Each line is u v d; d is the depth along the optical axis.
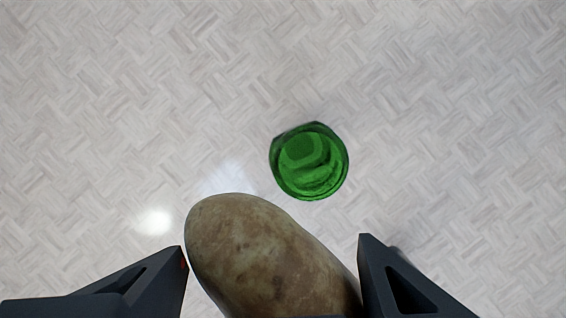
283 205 0.403
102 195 0.405
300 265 0.112
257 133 0.393
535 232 0.404
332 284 0.118
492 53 0.379
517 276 0.411
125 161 0.399
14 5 0.379
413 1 0.374
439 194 0.400
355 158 0.396
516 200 0.399
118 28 0.381
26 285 0.420
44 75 0.388
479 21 0.375
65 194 0.405
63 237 0.411
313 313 0.111
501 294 0.414
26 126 0.395
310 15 0.377
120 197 0.405
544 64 0.380
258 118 0.391
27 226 0.410
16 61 0.386
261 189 0.401
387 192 0.400
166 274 0.113
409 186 0.399
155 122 0.393
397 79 0.384
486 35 0.377
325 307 0.113
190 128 0.394
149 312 0.098
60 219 0.409
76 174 0.402
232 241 0.114
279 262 0.110
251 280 0.109
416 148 0.393
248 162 0.398
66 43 0.383
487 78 0.383
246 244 0.112
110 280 0.103
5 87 0.390
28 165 0.401
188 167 0.399
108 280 0.103
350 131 0.392
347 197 0.401
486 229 0.404
